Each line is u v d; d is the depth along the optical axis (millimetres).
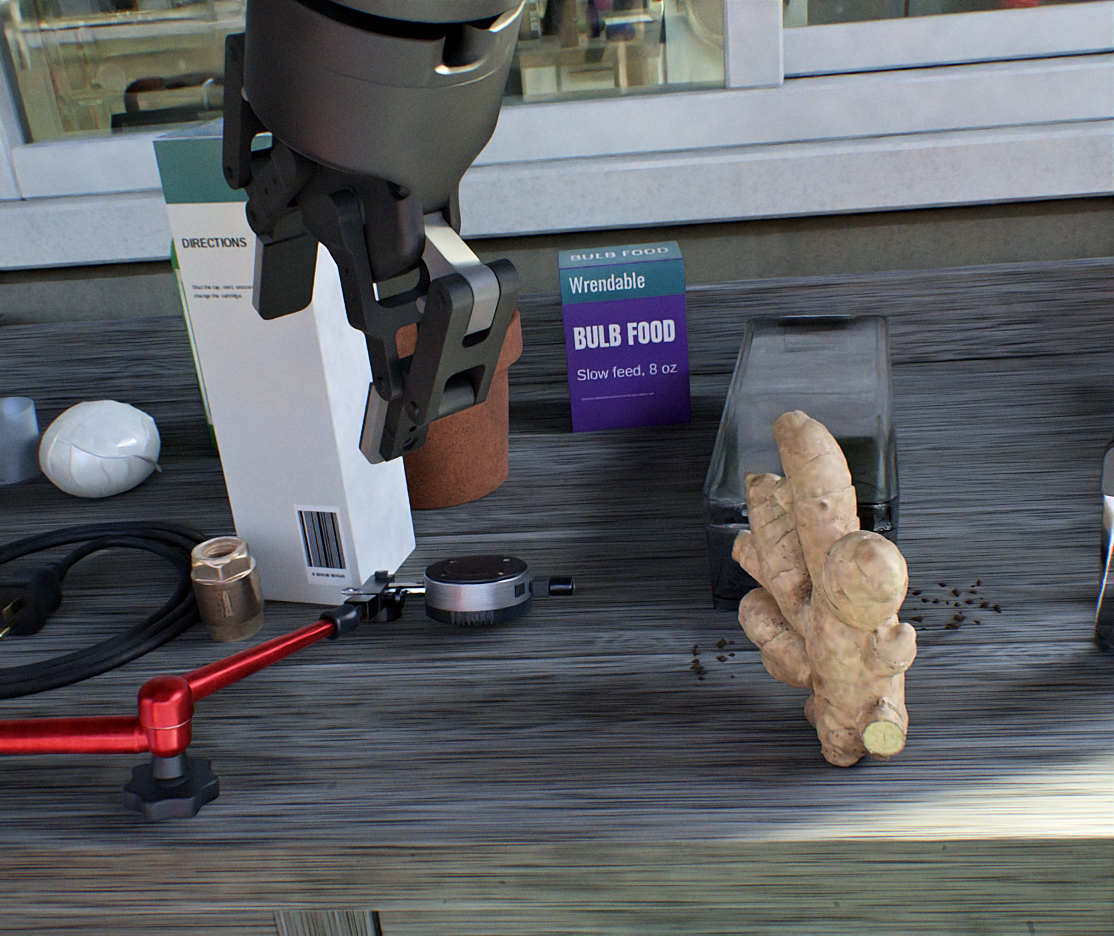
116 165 1020
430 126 339
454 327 359
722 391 939
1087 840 474
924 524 715
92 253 1017
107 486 836
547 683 599
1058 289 925
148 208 997
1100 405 851
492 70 340
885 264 993
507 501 793
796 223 996
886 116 955
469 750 556
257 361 635
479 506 790
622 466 827
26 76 1056
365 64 320
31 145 1037
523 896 508
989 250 982
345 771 550
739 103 960
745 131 968
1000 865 482
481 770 542
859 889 492
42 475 904
